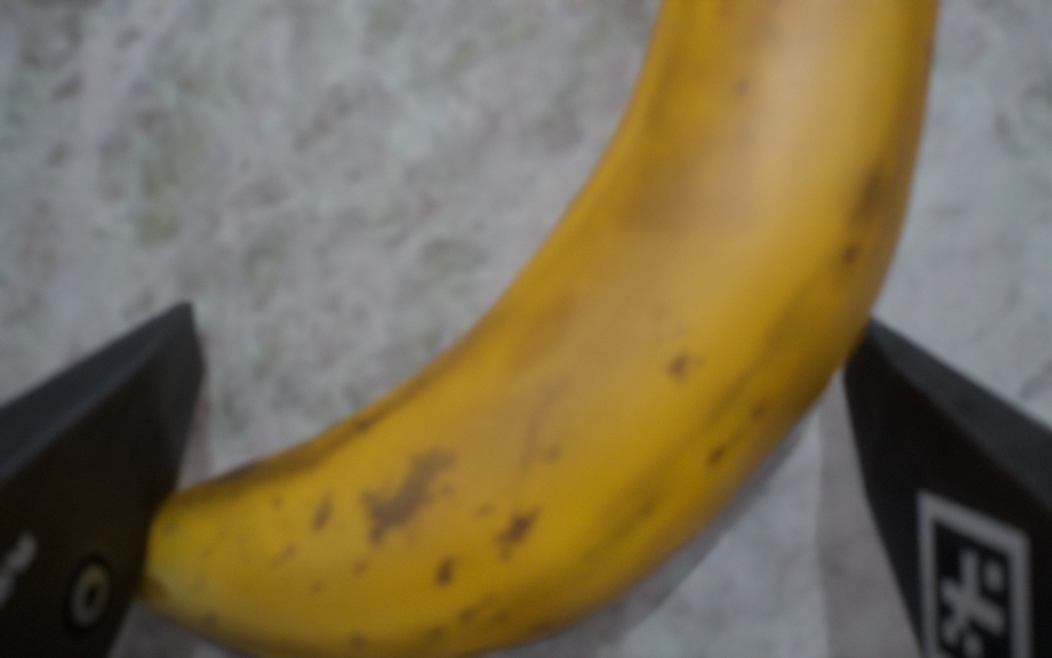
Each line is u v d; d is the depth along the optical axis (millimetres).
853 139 104
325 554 107
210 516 113
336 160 131
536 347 106
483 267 134
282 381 133
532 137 133
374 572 106
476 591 105
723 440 105
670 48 111
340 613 107
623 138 111
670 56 110
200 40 127
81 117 127
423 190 132
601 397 103
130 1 126
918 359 113
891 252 111
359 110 130
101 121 127
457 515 105
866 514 143
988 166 140
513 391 105
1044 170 141
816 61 104
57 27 125
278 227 131
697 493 106
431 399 109
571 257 108
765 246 102
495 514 104
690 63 108
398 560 106
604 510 104
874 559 144
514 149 133
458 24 130
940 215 140
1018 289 142
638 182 107
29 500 91
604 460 103
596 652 141
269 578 108
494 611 106
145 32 127
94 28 126
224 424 133
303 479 111
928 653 108
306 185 131
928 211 140
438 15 130
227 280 131
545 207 134
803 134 103
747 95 104
